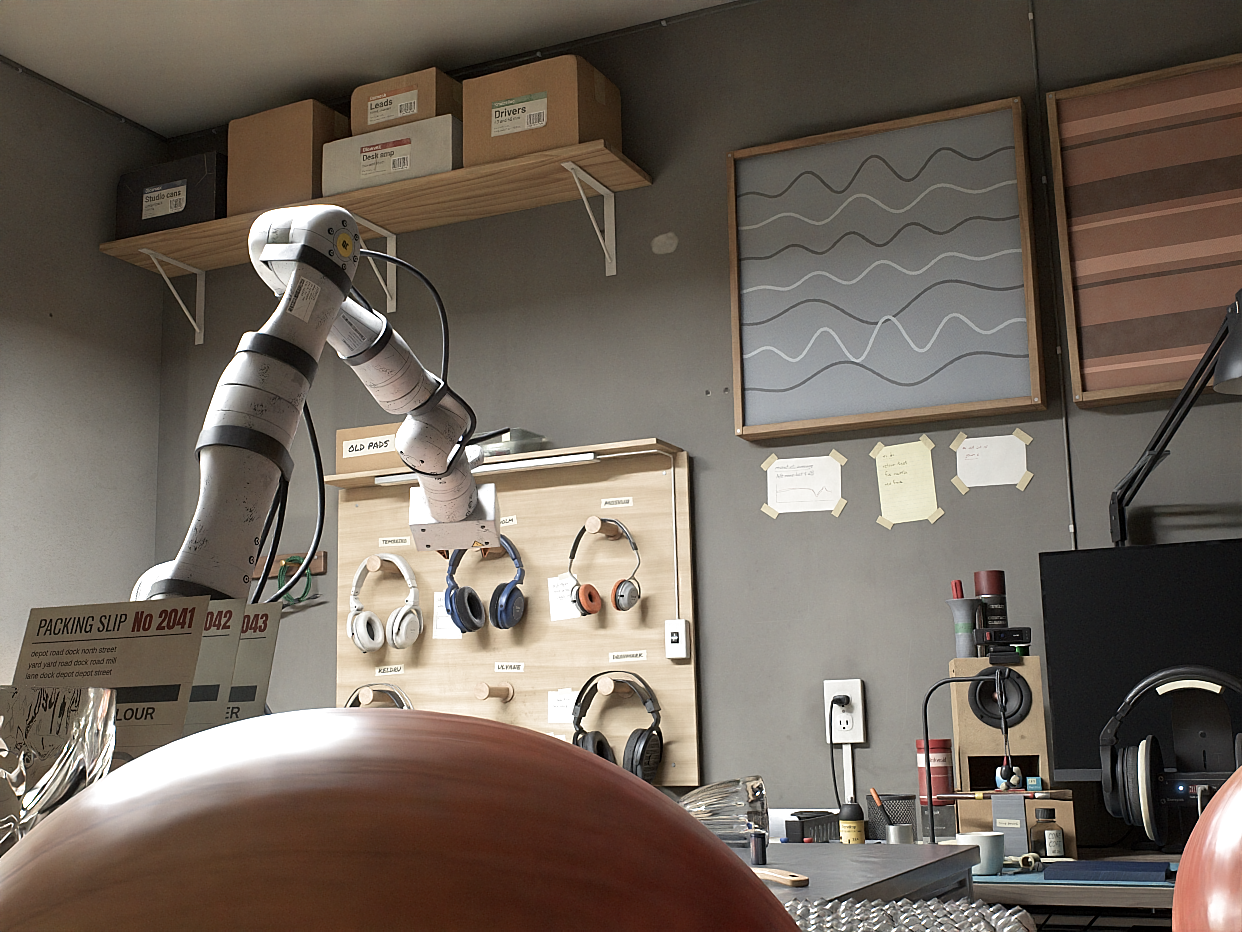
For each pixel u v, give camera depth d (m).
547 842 0.098
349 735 0.107
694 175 3.080
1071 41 2.785
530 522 3.080
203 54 3.284
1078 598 2.368
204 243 3.410
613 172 3.042
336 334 1.725
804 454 2.882
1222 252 2.552
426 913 0.090
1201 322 2.548
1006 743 2.116
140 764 0.109
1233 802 0.266
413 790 0.099
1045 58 2.801
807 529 2.855
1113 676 2.322
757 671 2.853
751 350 2.899
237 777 0.101
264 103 3.542
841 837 2.271
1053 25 2.805
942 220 2.771
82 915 0.091
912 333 2.760
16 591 3.152
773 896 0.114
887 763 2.720
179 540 3.513
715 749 2.865
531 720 3.008
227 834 0.094
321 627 3.301
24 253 3.267
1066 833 2.309
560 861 0.096
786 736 2.809
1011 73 2.825
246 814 0.096
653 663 2.913
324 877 0.091
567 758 0.112
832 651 2.797
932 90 2.887
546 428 3.136
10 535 3.153
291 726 0.109
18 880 0.098
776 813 2.762
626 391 3.069
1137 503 2.606
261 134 3.313
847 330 2.817
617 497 3.004
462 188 3.109
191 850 0.094
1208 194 2.575
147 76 3.386
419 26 3.179
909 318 2.768
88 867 0.095
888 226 2.814
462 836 0.096
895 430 2.812
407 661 3.155
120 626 0.688
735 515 2.923
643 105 3.159
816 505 2.854
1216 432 2.569
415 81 3.161
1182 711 2.021
